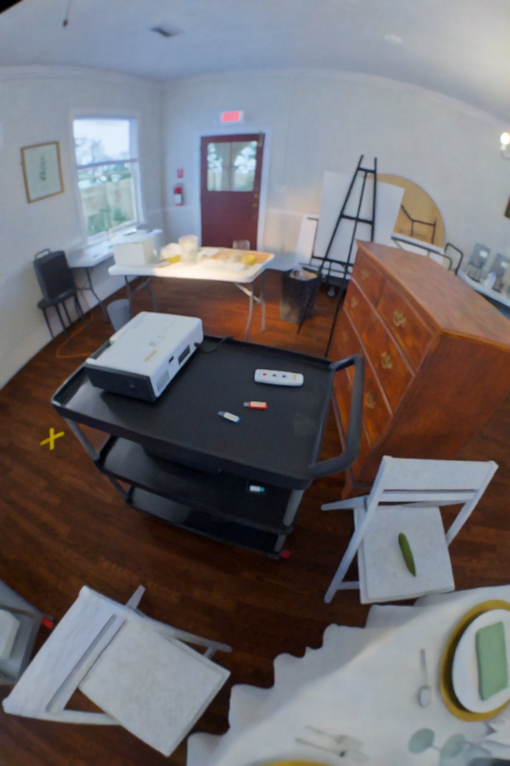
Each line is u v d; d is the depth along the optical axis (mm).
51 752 390
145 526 1302
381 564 862
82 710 632
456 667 379
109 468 938
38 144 941
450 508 1492
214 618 1061
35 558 1066
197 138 2266
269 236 3337
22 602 767
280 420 702
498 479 1649
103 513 1310
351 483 1374
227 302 2859
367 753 284
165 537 1281
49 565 1065
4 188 968
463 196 2124
